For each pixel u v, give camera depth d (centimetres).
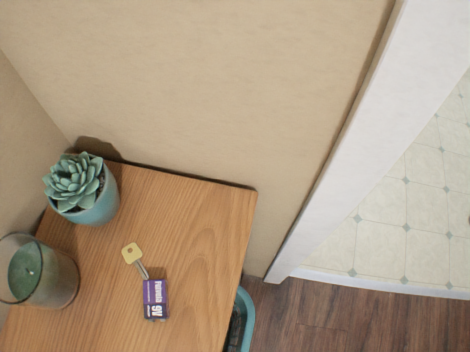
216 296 33.3
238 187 42.5
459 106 148.2
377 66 17.6
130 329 31.4
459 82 157.8
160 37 21.6
